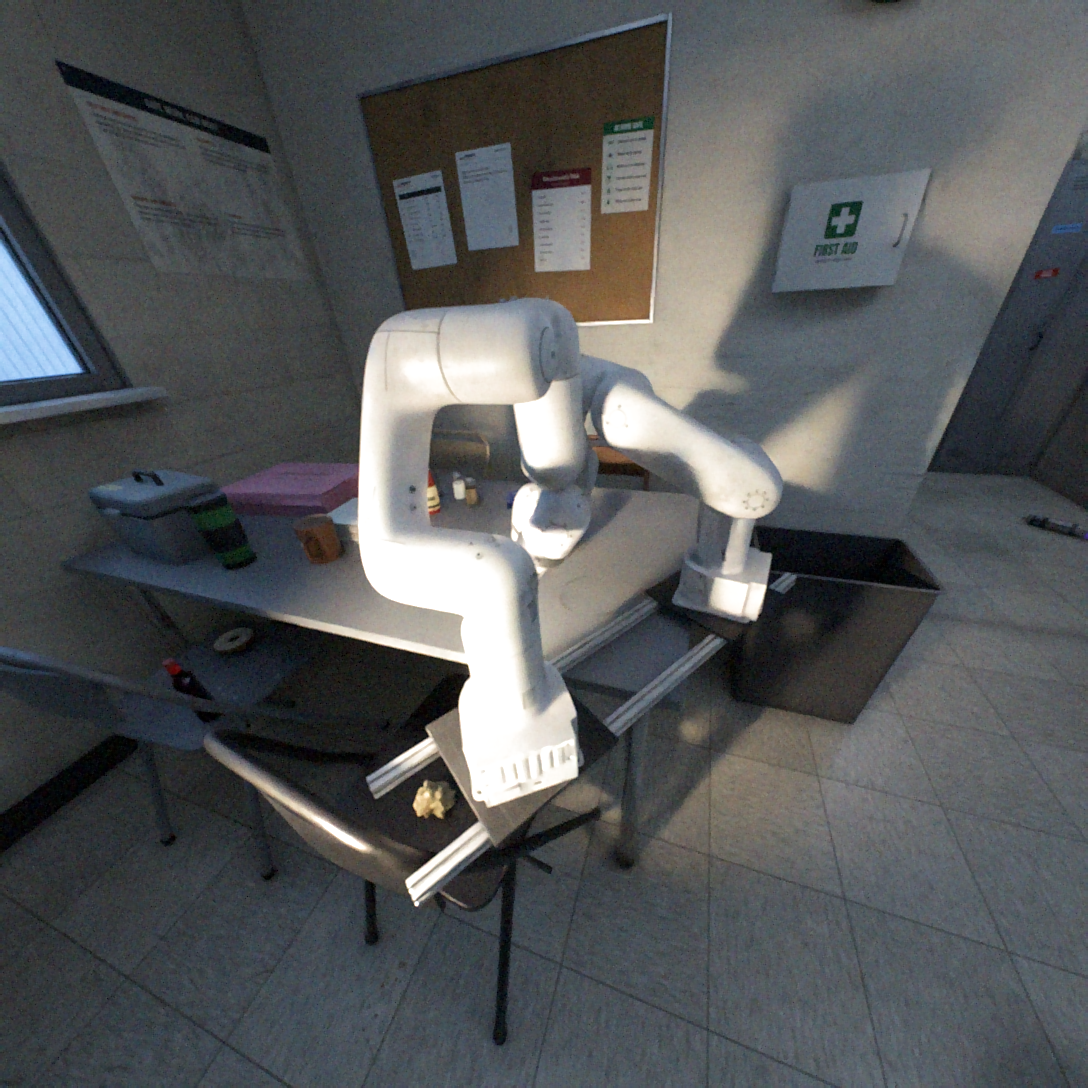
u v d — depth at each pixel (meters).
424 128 1.394
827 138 1.129
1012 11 0.941
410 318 0.336
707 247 1.332
